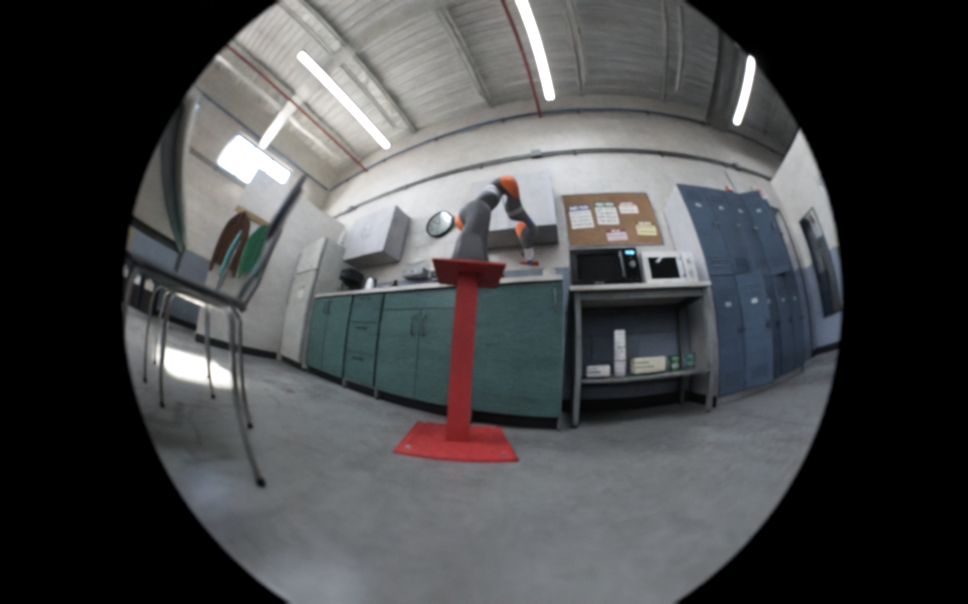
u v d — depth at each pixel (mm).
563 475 560
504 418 1234
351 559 139
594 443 819
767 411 339
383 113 2670
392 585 109
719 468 258
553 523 315
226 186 1750
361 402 1338
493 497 452
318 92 2150
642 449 631
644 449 625
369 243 2424
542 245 2019
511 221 1827
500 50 1930
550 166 2248
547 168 2253
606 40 1310
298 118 2522
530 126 2574
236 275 1582
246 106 1374
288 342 2084
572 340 1638
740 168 1202
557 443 880
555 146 2316
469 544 255
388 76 2282
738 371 758
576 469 591
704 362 1053
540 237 1906
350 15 825
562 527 294
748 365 717
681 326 1324
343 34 1160
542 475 577
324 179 4070
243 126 1559
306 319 2079
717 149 1442
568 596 89
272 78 1252
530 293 1328
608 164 2004
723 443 376
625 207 1806
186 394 245
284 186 2117
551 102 2637
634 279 1236
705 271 1073
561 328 1210
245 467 216
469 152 2781
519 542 260
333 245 2467
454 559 205
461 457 704
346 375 1669
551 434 1023
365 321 1738
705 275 1077
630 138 1989
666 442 620
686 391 1211
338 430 745
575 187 2066
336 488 348
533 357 1219
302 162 3355
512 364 1248
